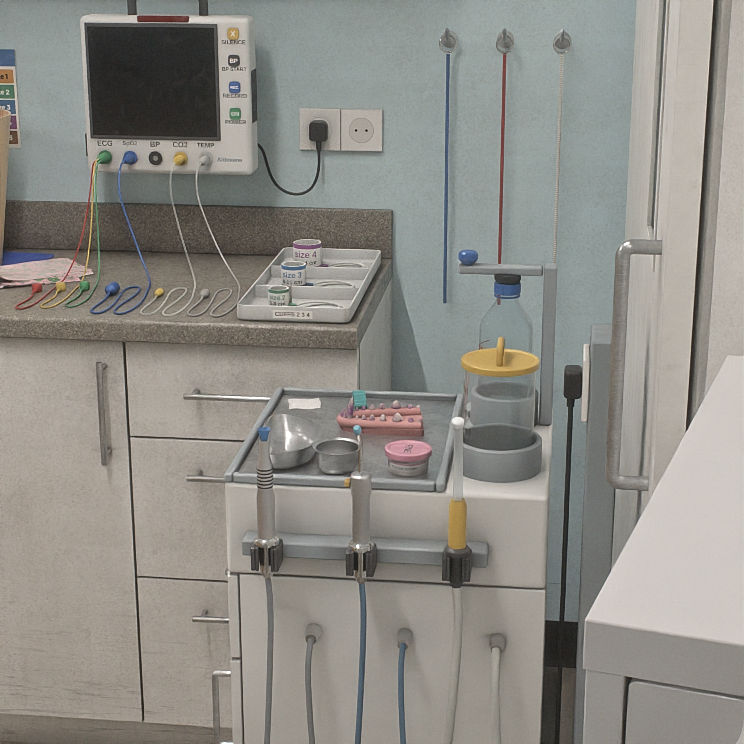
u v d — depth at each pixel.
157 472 2.775
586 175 3.037
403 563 2.089
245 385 2.703
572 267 3.096
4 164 2.987
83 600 2.873
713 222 1.744
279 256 3.034
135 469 2.778
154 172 2.980
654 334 1.887
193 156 2.956
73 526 2.829
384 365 3.063
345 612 2.161
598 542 2.050
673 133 1.695
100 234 3.181
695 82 1.676
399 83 3.029
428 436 2.297
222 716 2.910
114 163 2.980
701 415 1.507
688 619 1.082
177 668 2.891
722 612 1.093
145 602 2.857
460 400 2.428
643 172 2.301
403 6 2.983
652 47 2.181
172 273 3.001
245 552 2.112
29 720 3.043
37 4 3.072
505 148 3.041
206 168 2.960
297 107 3.068
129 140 2.963
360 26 3.005
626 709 1.109
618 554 2.667
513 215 3.079
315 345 2.638
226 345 2.685
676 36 1.694
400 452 2.141
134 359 2.715
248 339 2.650
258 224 3.132
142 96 2.930
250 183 3.127
